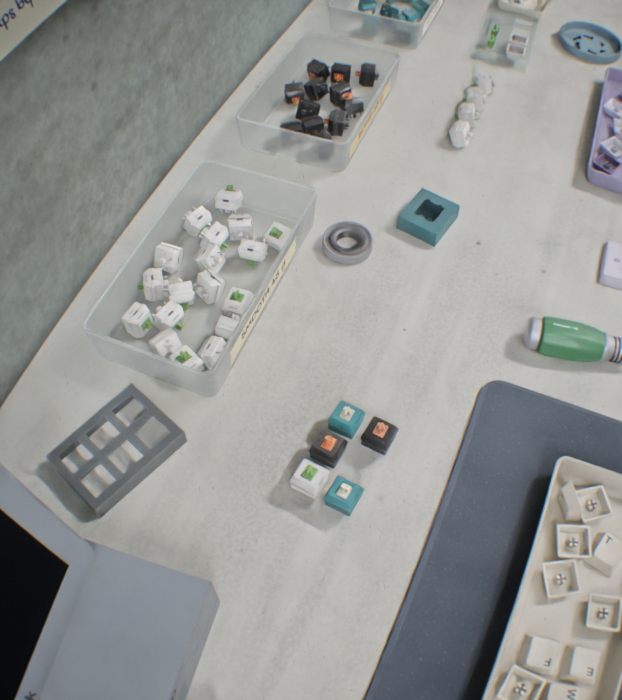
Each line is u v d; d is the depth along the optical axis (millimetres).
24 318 413
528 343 417
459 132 515
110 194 459
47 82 357
